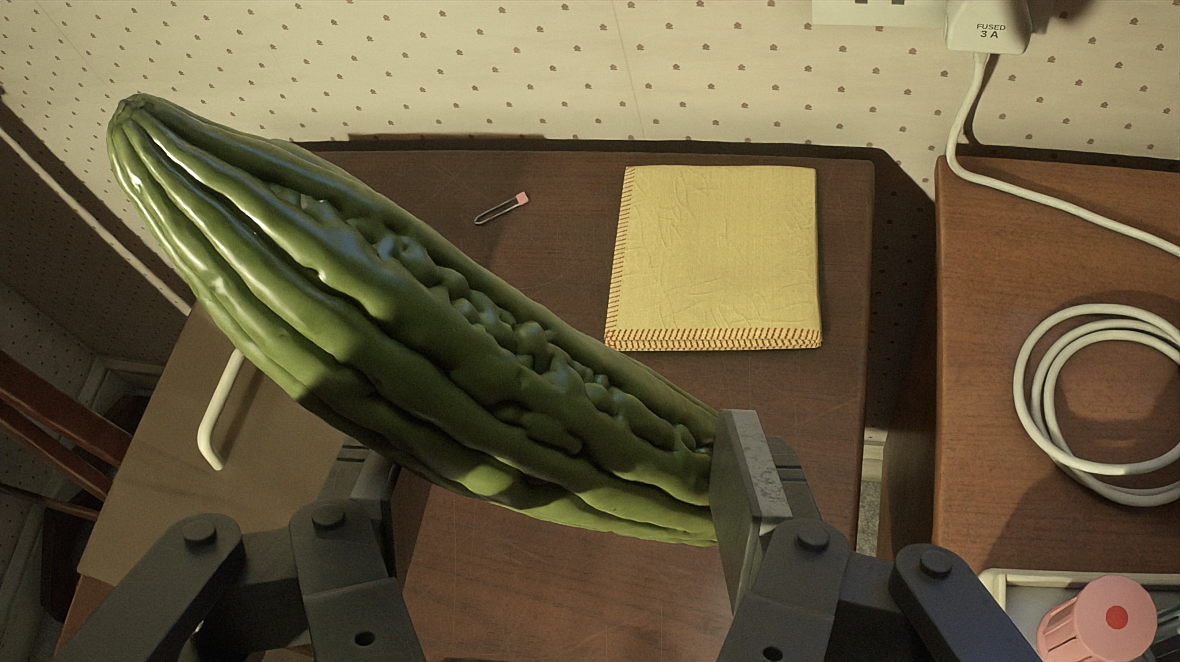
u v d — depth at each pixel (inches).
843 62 21.71
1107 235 20.37
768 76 22.77
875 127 23.60
